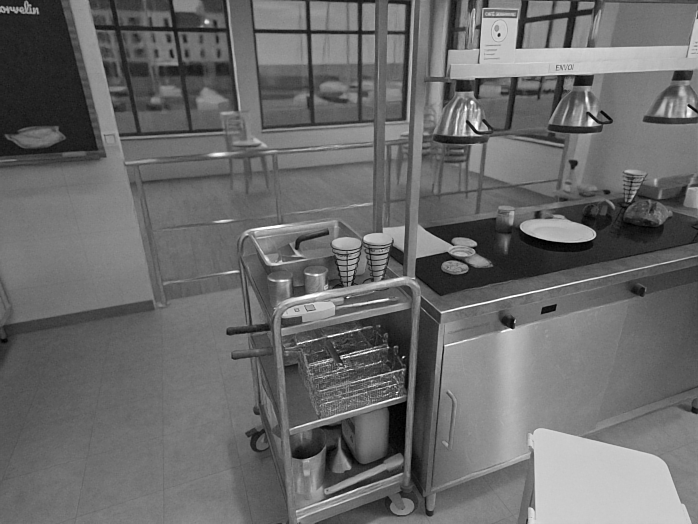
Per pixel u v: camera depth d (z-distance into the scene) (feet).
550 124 5.275
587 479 3.573
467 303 4.207
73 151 8.433
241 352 3.963
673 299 5.498
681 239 5.591
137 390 7.625
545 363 4.937
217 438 6.610
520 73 3.771
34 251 8.861
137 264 9.661
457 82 4.529
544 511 3.323
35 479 6.036
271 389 4.809
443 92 24.570
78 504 5.677
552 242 5.562
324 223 5.444
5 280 8.870
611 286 4.838
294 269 4.433
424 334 4.428
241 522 5.401
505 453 5.296
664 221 6.076
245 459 6.250
